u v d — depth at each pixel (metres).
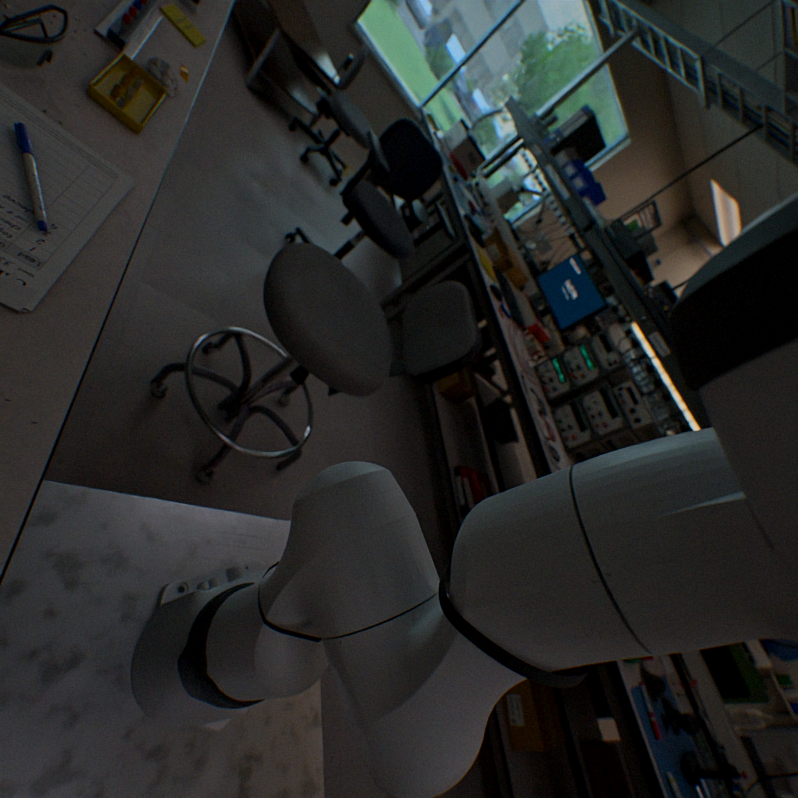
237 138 2.421
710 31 3.101
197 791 0.458
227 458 1.419
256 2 3.269
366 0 3.532
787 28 1.734
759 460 0.128
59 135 0.492
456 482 2.198
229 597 0.436
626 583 0.192
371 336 1.191
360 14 3.667
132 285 1.425
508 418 3.104
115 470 1.125
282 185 2.595
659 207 5.521
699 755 1.368
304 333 0.947
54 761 0.387
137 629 0.480
